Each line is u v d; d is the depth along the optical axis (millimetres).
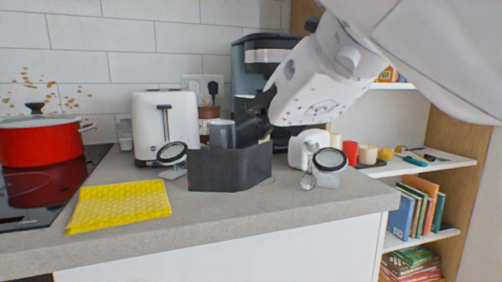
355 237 552
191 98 652
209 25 907
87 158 708
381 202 523
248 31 953
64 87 820
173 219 421
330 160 563
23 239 365
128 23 831
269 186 553
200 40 910
